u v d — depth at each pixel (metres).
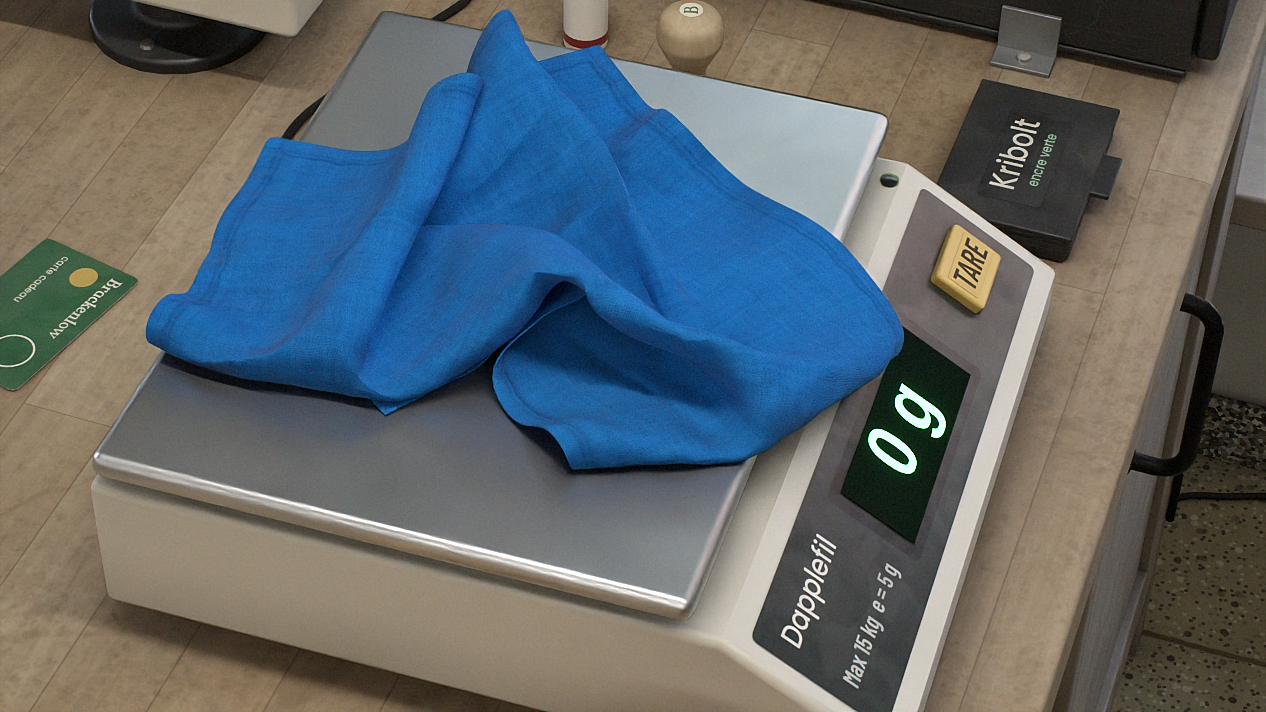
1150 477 2.009
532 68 1.156
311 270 1.108
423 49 1.235
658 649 1.029
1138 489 1.895
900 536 1.093
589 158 1.141
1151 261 1.292
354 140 1.188
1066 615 1.134
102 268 1.273
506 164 1.149
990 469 1.141
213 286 1.115
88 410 1.208
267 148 1.182
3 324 1.245
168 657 1.109
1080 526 1.170
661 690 1.044
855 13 1.426
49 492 1.173
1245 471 2.489
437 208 1.143
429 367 1.066
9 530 1.157
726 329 1.103
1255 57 1.419
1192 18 1.359
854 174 1.178
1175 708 2.291
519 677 1.064
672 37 1.300
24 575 1.139
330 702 1.094
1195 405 1.495
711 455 1.048
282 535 1.053
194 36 1.385
